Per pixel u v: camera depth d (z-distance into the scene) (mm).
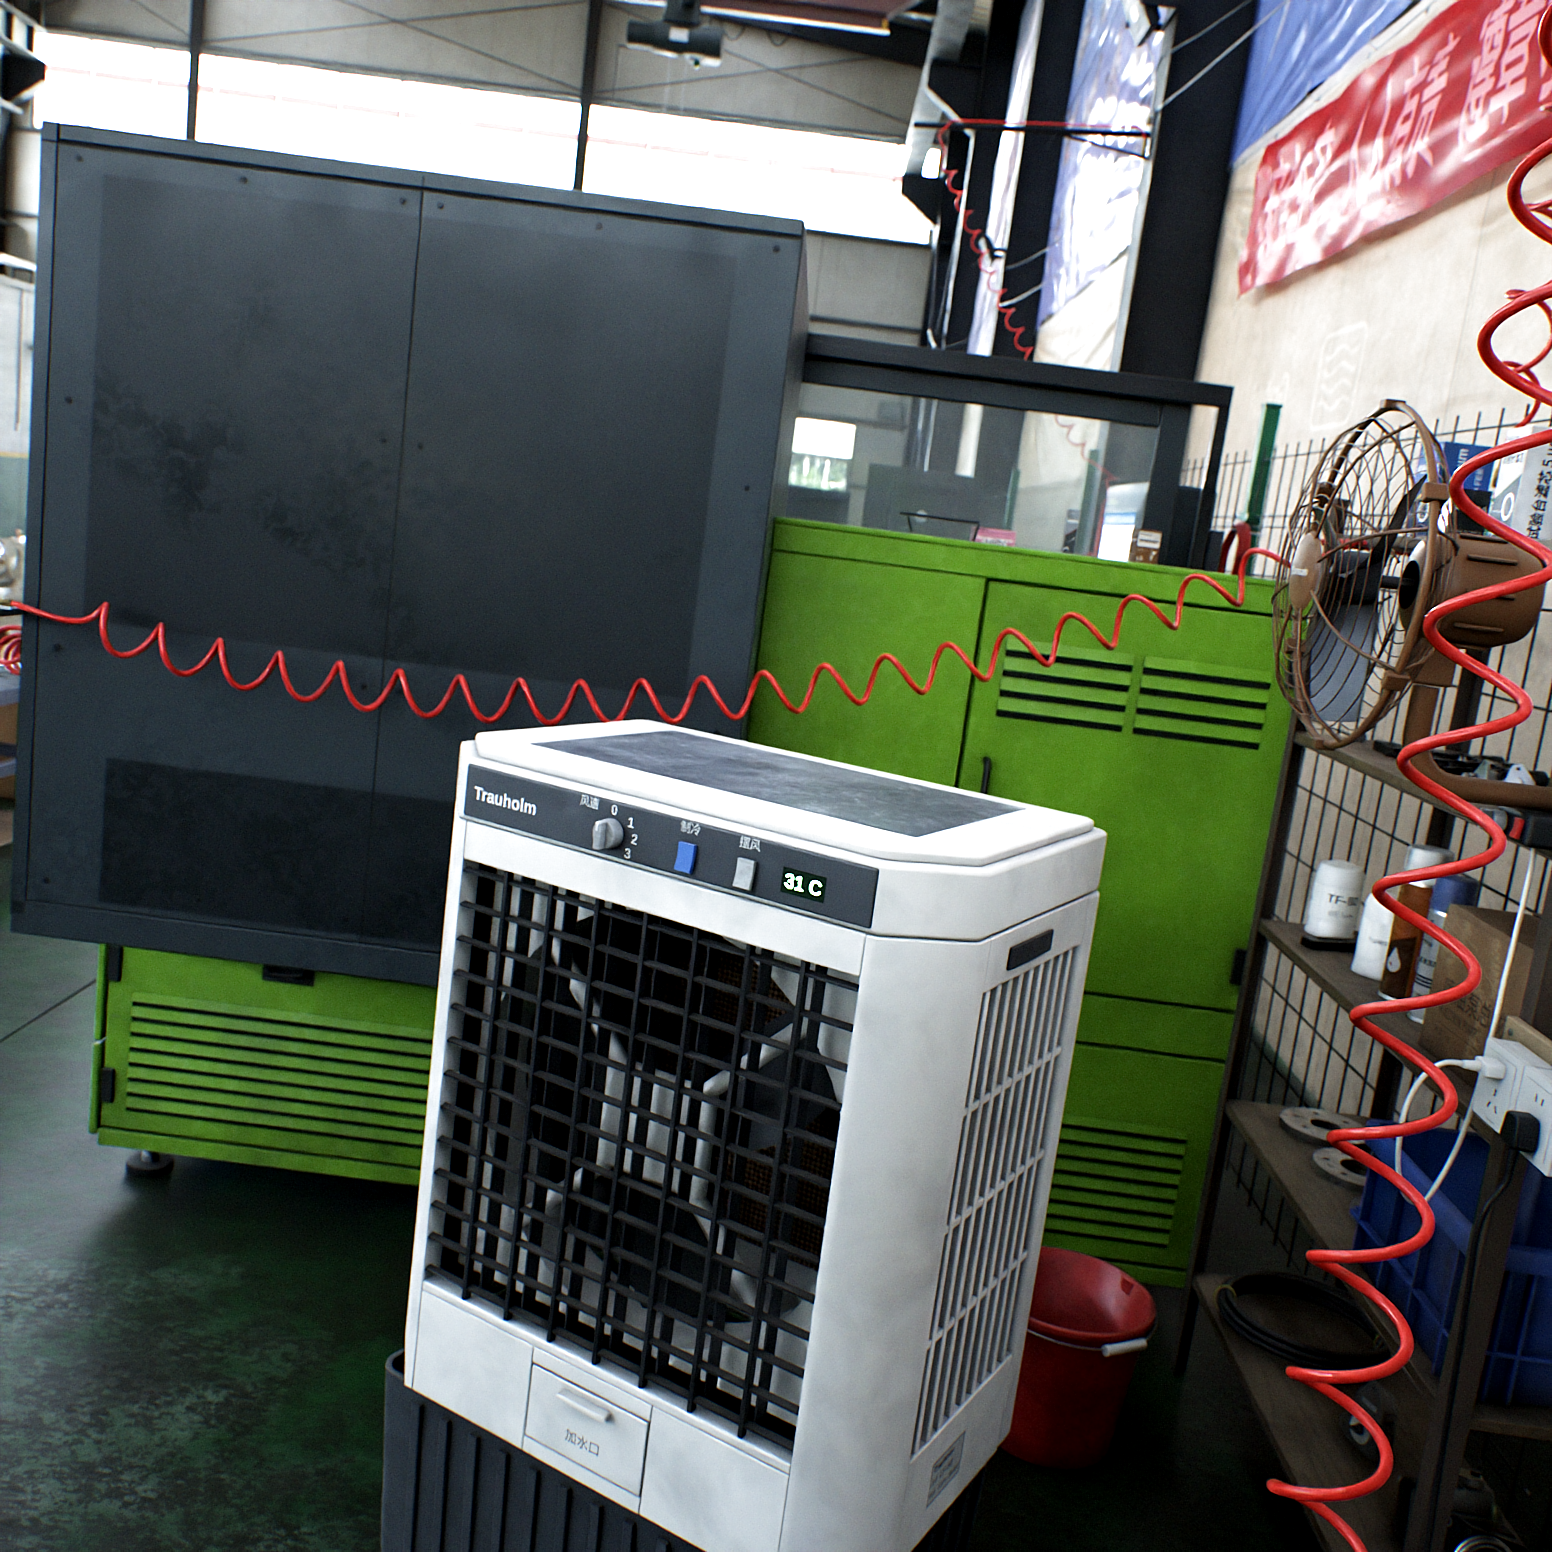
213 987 2921
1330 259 5181
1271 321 5795
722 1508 1607
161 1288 2638
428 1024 2920
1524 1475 2609
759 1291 1561
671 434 2396
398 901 2539
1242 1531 2354
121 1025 2939
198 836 2530
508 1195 1825
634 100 23905
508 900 1707
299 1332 2558
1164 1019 2874
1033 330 12694
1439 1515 1769
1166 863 2824
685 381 2382
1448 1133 2100
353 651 2470
